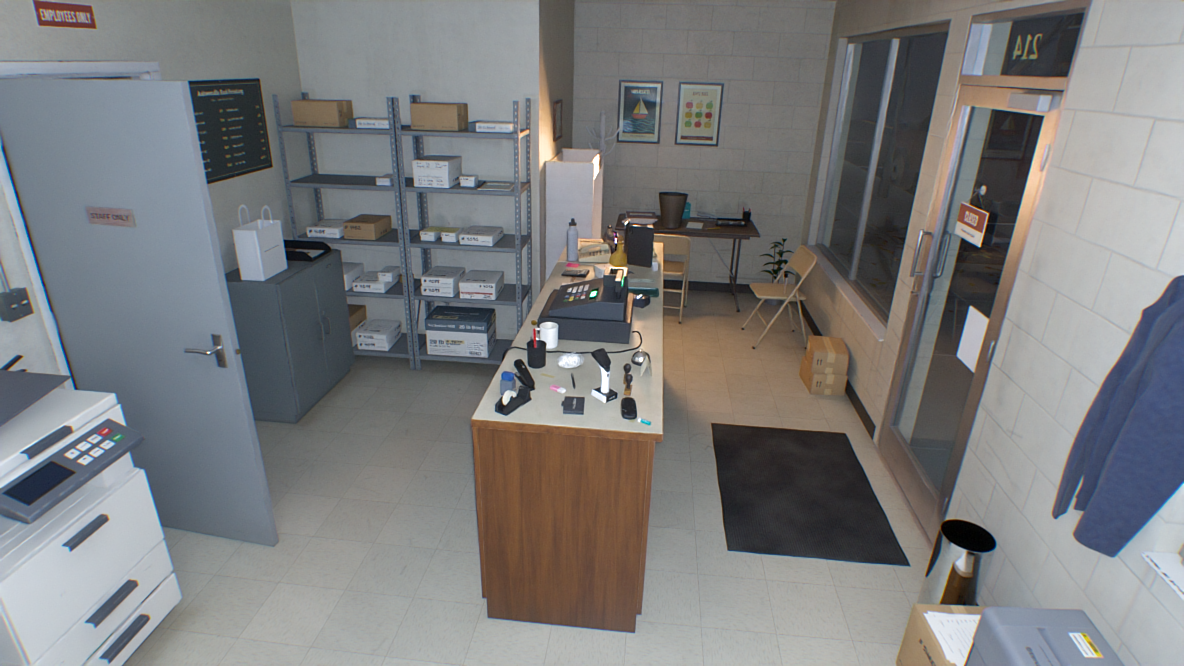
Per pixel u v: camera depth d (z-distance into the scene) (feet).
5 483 5.952
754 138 19.735
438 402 14.181
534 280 15.985
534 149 14.762
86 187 7.984
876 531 10.510
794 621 8.761
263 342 12.493
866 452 12.748
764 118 19.483
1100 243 6.733
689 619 8.759
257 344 12.525
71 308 8.782
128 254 8.247
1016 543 7.902
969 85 10.234
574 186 15.728
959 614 7.599
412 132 13.462
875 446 12.940
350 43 14.274
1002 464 8.349
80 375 9.228
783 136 19.624
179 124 7.409
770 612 8.902
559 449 7.528
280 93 13.953
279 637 8.271
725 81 19.199
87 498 7.063
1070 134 7.336
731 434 13.226
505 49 13.999
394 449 12.417
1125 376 5.704
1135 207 6.248
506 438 7.546
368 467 11.842
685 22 18.698
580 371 8.686
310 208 15.543
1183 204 5.651
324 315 13.790
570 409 7.625
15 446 6.174
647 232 12.992
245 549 9.749
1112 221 6.567
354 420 13.372
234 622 8.464
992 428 8.655
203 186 7.725
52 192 8.113
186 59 11.063
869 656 8.243
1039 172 7.939
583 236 16.185
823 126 18.744
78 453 6.577
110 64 9.496
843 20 17.218
